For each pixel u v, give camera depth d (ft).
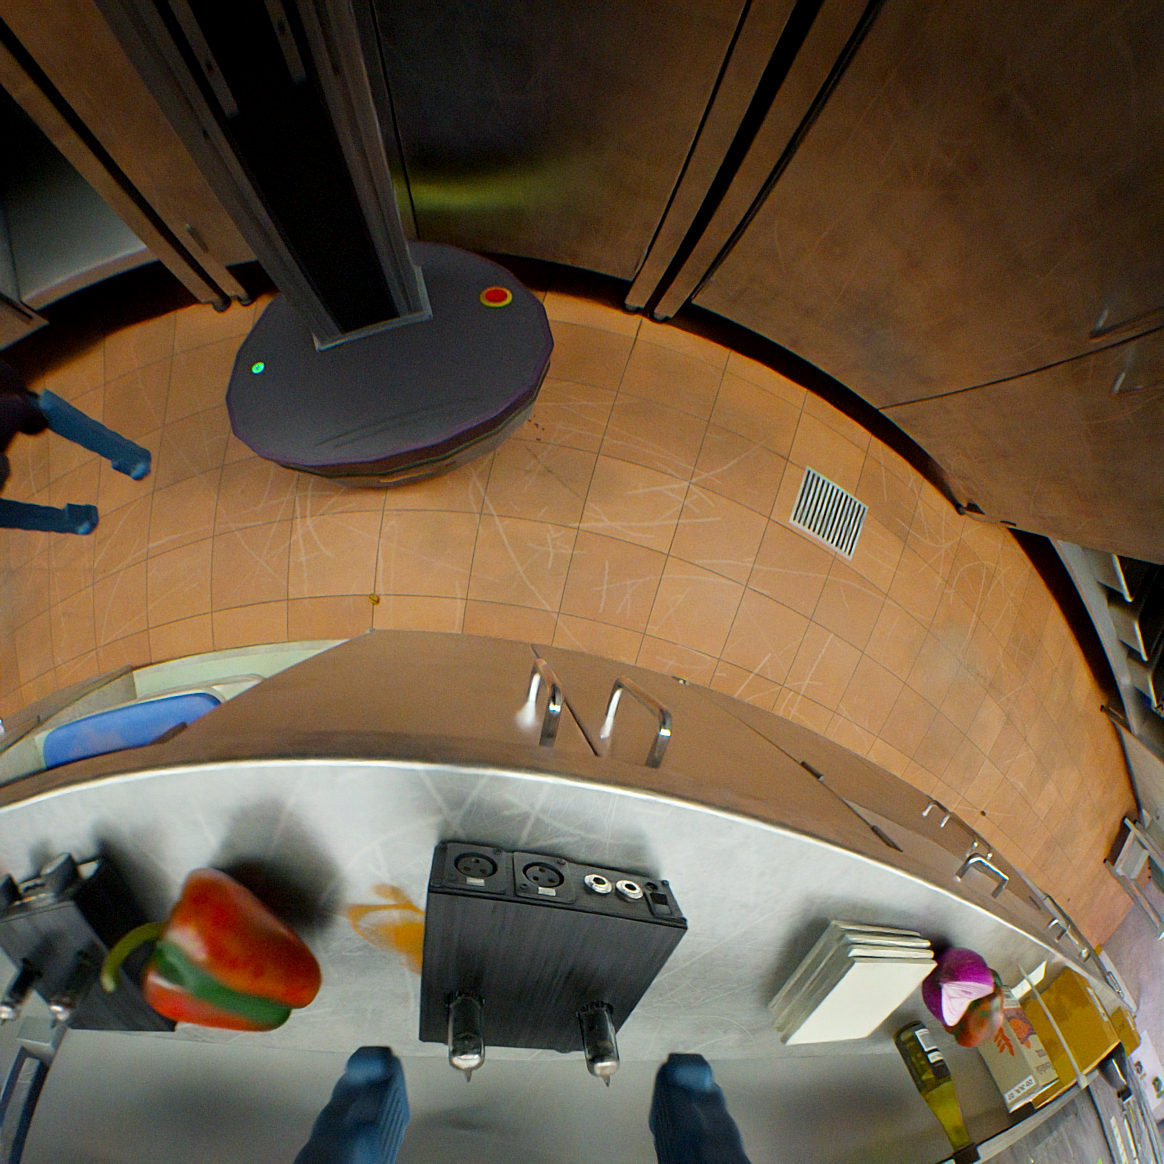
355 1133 0.369
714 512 1.614
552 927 0.604
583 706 1.130
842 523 1.431
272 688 0.913
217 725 0.697
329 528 1.554
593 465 1.385
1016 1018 1.061
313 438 0.660
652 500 1.594
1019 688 2.007
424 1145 0.962
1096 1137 1.463
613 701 1.057
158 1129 0.802
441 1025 0.773
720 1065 1.284
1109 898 4.605
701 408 0.831
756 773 1.069
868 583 1.801
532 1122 1.056
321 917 0.706
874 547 1.498
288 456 0.712
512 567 2.015
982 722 2.541
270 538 1.475
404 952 0.800
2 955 0.584
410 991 0.895
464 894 0.547
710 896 0.751
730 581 2.054
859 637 2.229
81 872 0.471
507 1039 0.830
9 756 0.855
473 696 1.004
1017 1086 0.971
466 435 0.894
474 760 0.535
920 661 2.244
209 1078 0.925
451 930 0.590
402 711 0.835
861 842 0.727
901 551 1.421
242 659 1.919
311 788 0.517
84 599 1.068
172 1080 0.890
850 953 0.774
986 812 3.479
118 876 0.546
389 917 0.727
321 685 0.949
